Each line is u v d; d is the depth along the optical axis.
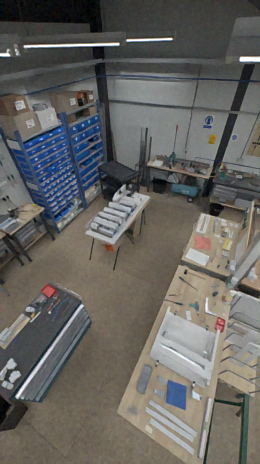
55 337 2.111
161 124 4.640
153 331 2.128
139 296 3.338
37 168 3.342
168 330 2.111
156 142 4.991
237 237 3.032
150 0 3.366
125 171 4.548
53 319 2.212
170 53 3.706
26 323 2.180
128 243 4.194
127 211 3.401
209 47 3.406
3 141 3.111
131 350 2.770
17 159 3.354
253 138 3.959
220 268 2.645
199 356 1.788
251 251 2.014
